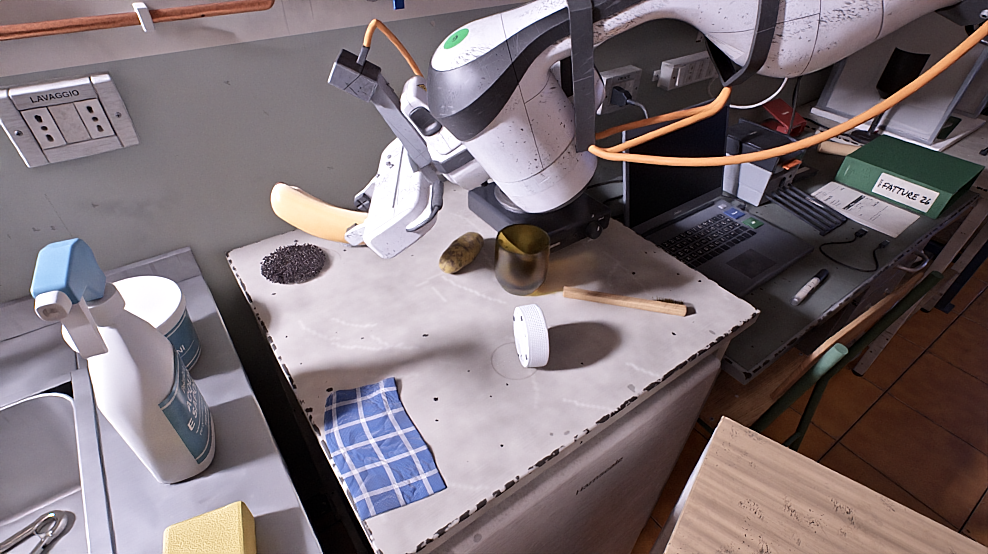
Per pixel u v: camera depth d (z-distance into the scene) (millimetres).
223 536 455
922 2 341
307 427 1081
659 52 1174
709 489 525
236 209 785
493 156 418
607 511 822
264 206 809
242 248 816
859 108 1595
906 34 1436
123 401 448
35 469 655
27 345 675
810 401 1282
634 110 1235
